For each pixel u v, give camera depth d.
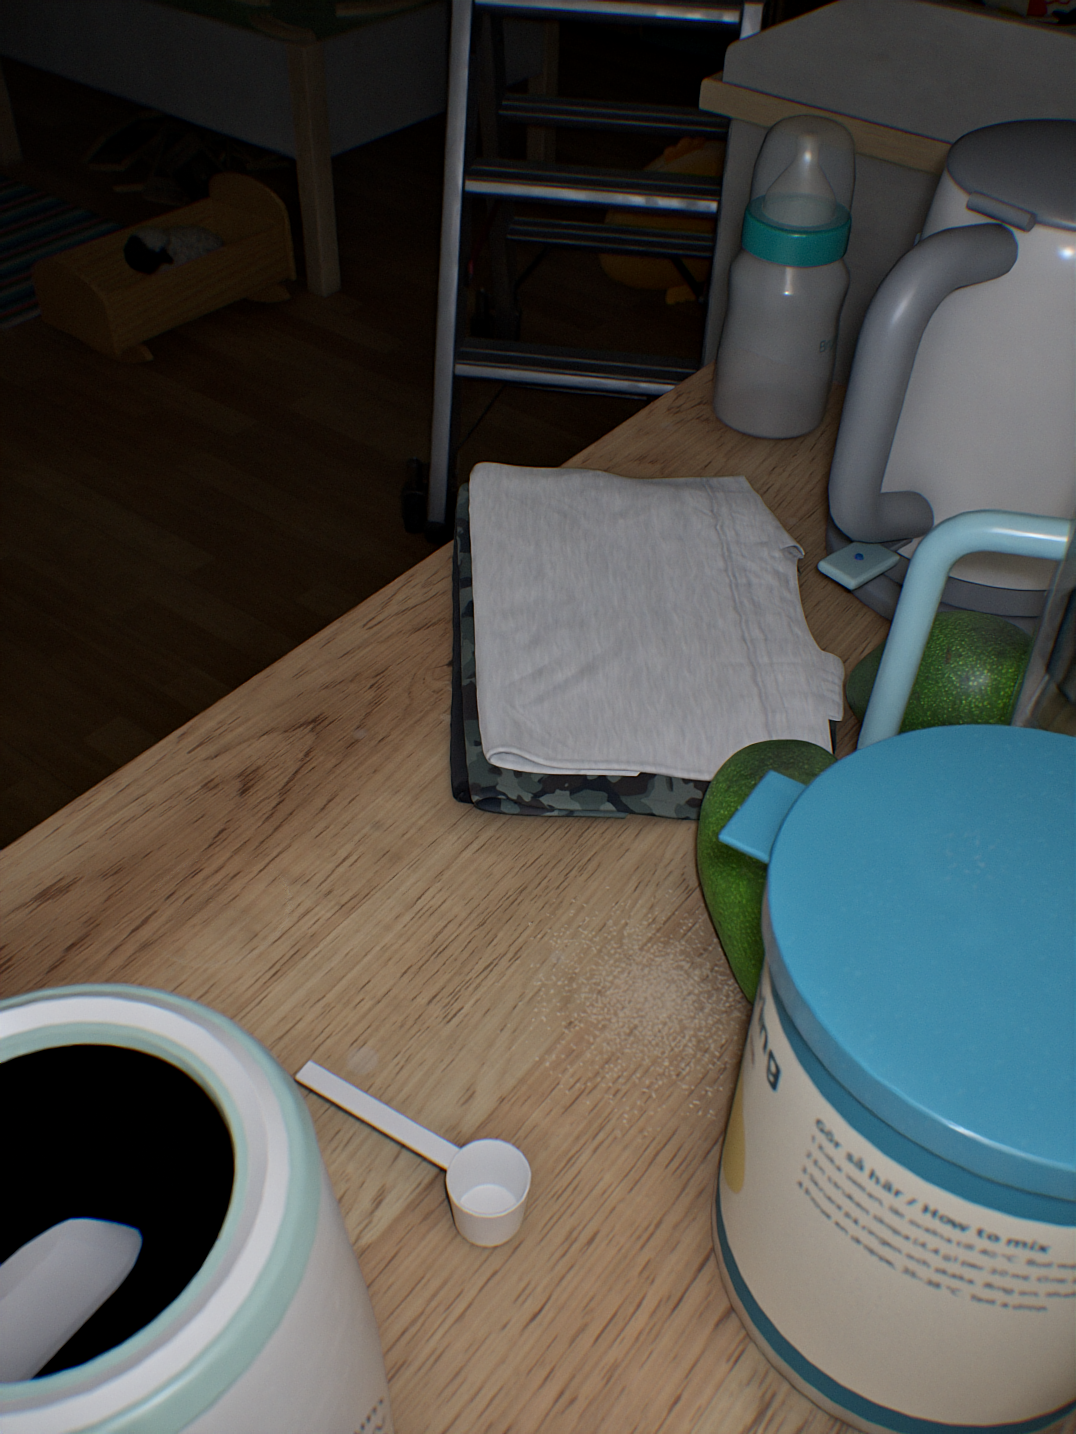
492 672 0.604
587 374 2.041
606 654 0.621
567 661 0.617
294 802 0.570
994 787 0.360
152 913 0.525
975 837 0.346
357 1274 0.336
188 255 2.622
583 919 0.528
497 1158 0.436
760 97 1.168
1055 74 1.016
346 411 2.505
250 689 0.621
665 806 0.566
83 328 2.544
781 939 0.321
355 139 2.720
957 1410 0.369
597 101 2.210
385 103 2.743
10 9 2.981
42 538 2.189
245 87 2.664
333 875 0.541
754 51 1.150
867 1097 0.300
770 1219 0.372
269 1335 0.268
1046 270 0.548
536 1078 0.476
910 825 0.349
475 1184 0.443
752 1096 0.370
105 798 0.568
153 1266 0.388
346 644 0.646
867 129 1.126
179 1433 0.257
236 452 2.392
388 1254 0.428
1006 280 0.559
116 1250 0.382
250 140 2.734
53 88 3.698
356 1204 0.440
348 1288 0.317
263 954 0.512
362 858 0.548
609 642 0.628
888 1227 0.327
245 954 0.512
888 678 0.462
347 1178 0.447
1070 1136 0.285
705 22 1.868
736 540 0.690
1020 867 0.339
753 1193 0.380
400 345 2.695
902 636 0.449
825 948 0.319
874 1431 0.389
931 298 0.526
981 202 0.548
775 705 0.599
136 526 2.221
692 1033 0.492
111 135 3.259
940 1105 0.289
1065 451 0.589
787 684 0.610
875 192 1.161
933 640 0.544
